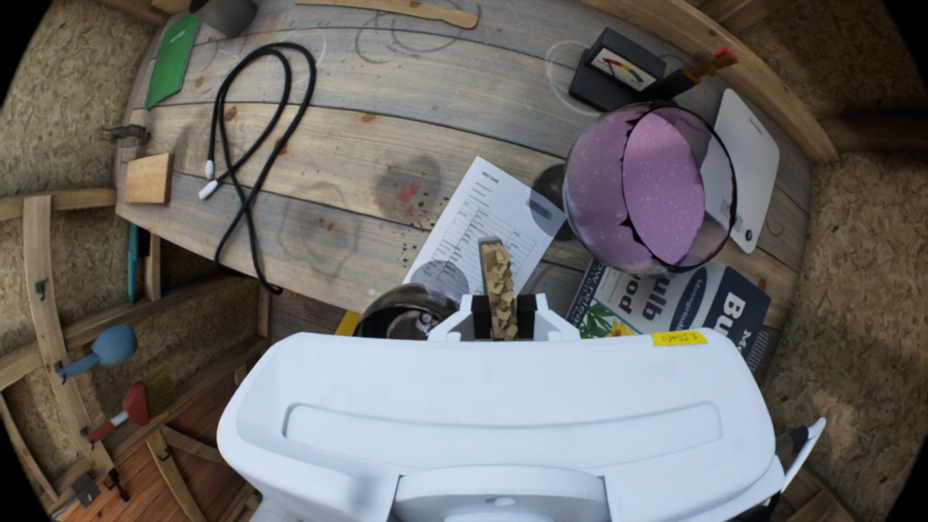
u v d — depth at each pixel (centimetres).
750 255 35.2
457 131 33.6
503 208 34.8
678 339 9.8
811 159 31.0
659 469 5.6
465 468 5.6
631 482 5.5
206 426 84.6
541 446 7.3
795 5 10.1
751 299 14.3
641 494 5.1
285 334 129.2
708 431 6.3
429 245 35.6
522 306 14.5
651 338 10.2
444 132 33.6
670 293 19.0
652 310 20.4
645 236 17.7
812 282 31.5
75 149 18.8
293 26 30.7
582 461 6.7
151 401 44.9
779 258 35.1
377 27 31.3
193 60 30.7
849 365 17.5
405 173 34.4
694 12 21.8
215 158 34.0
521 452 7.2
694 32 25.1
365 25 31.1
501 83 32.5
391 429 8.2
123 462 32.0
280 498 5.8
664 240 17.7
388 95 32.9
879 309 12.6
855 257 20.2
